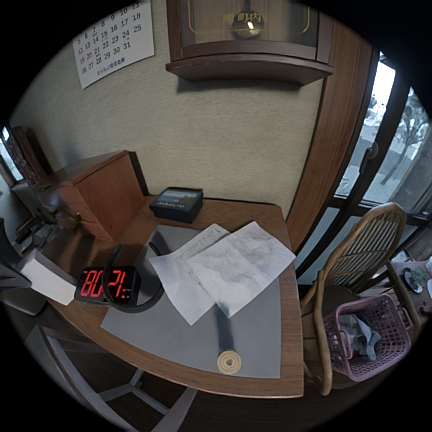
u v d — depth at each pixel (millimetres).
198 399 450
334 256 382
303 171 365
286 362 139
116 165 308
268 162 377
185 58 146
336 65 152
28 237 896
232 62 144
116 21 120
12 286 84
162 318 196
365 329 301
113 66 213
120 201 343
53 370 80
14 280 89
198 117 321
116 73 233
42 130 350
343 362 238
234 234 339
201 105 297
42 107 270
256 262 280
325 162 318
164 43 185
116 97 285
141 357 145
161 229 362
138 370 481
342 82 173
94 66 203
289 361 140
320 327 310
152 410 364
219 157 395
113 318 184
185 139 370
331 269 449
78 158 459
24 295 526
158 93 280
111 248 314
